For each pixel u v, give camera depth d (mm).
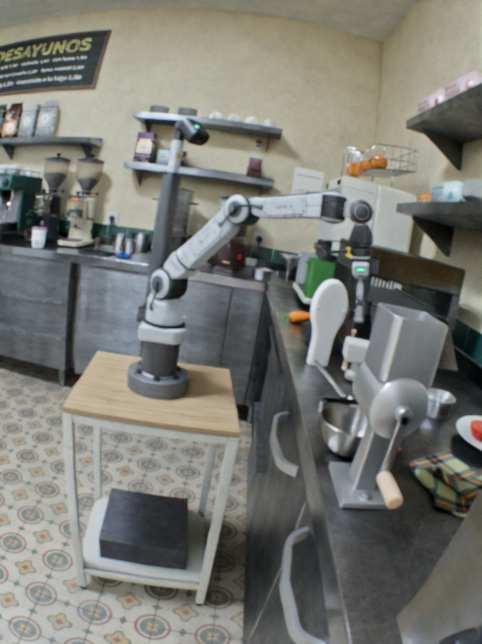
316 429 747
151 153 2637
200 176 2674
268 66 2581
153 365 1093
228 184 2817
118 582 1211
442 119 1154
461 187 1083
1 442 1854
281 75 2595
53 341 2483
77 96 2678
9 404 2240
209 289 2360
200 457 2159
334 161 2737
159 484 1863
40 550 1251
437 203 1129
